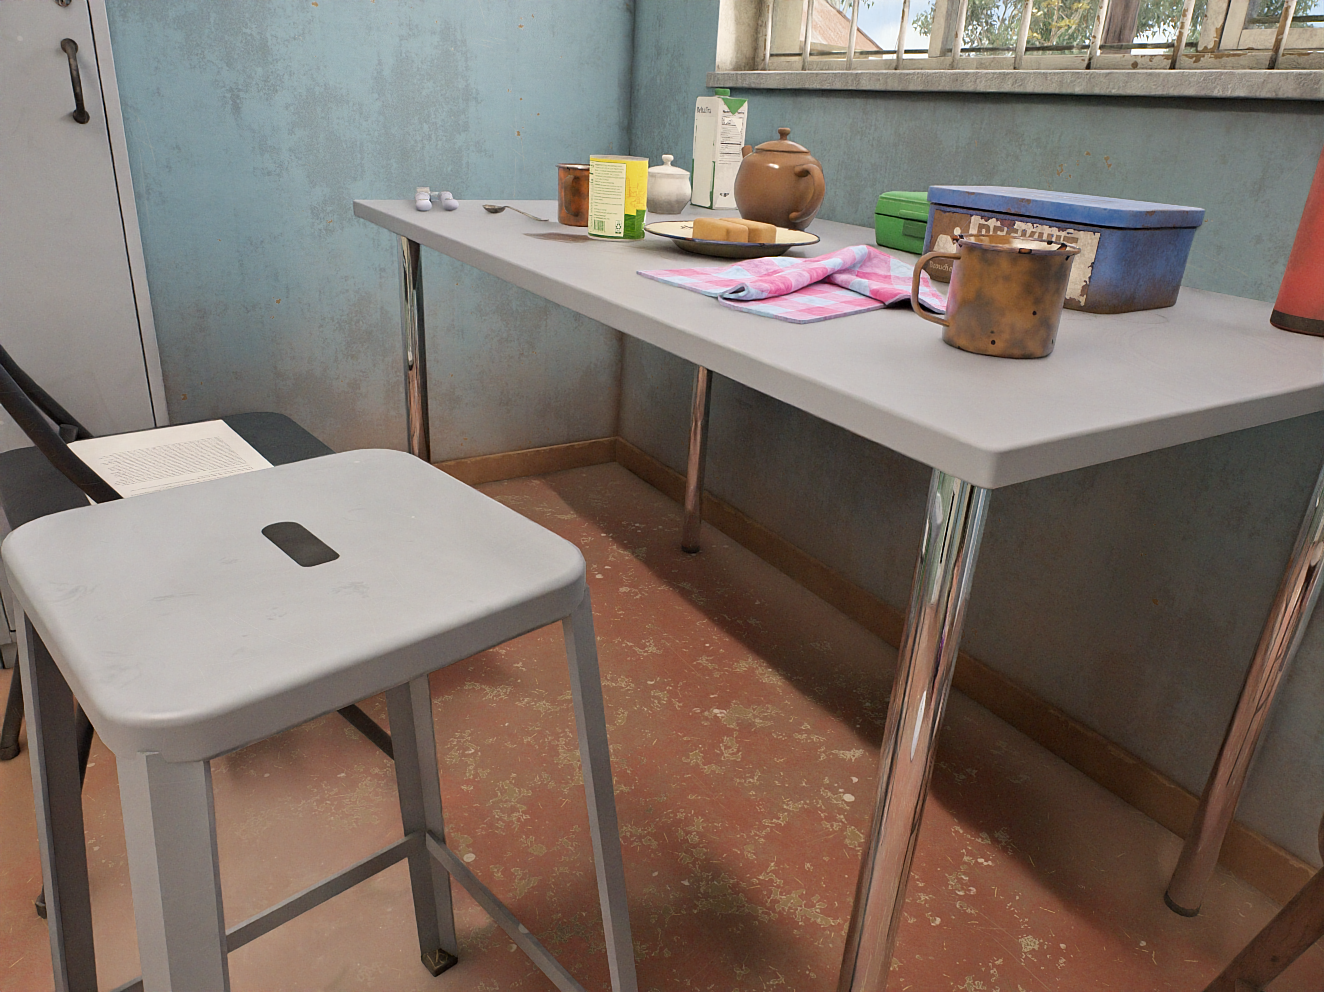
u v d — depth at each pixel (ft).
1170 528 4.069
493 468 7.726
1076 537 4.483
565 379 7.834
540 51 6.732
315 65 5.981
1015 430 1.703
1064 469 1.734
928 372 2.076
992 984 3.439
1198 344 2.568
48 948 3.336
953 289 2.303
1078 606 4.535
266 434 4.230
